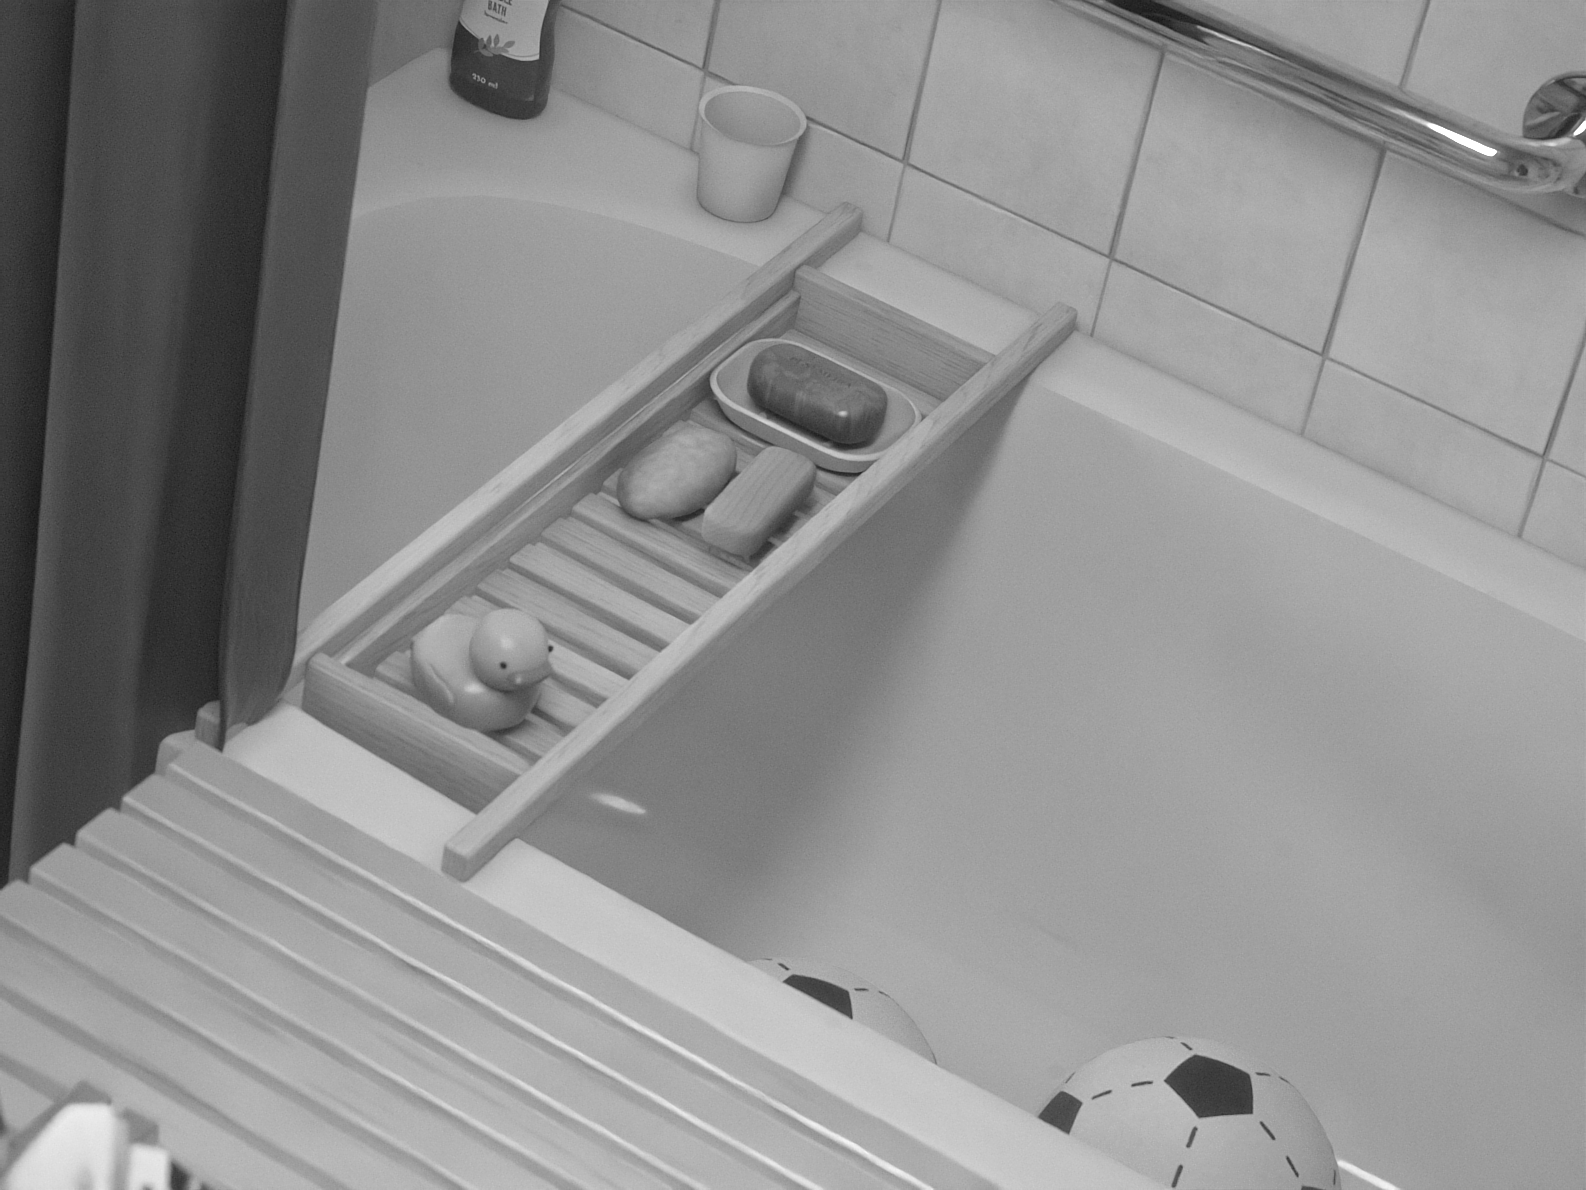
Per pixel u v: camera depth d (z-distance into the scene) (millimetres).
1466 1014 2851
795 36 2886
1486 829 2793
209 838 2043
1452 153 2580
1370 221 2731
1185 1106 2654
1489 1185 2876
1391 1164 2900
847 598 2957
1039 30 2790
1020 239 2868
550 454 2629
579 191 2899
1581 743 2734
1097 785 2923
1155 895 2931
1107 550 2848
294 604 2377
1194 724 2870
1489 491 2775
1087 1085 2693
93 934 1980
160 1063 1924
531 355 2942
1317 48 2696
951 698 2952
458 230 2886
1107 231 2831
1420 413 2775
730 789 3041
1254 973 2915
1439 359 2750
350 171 2218
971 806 2974
